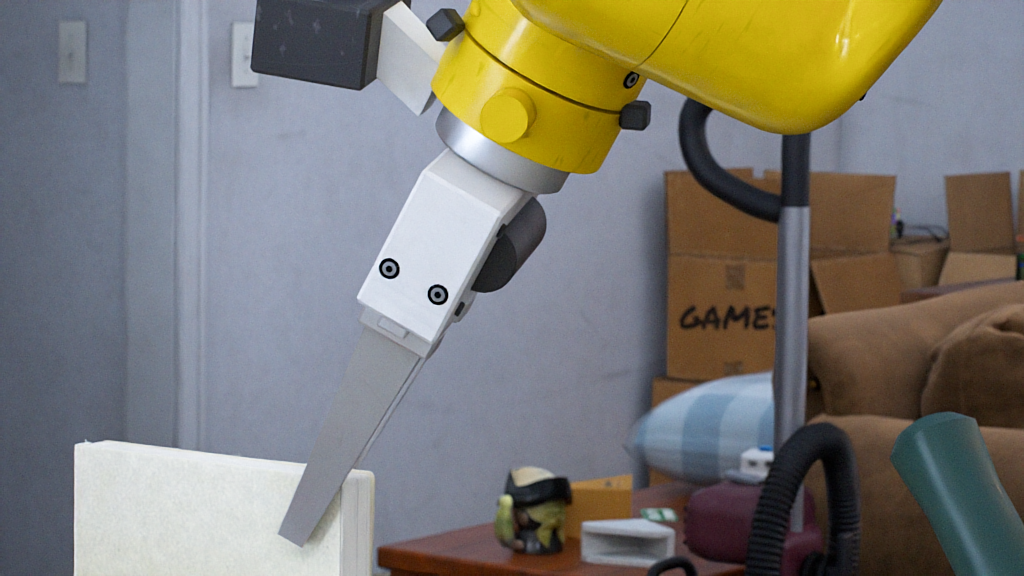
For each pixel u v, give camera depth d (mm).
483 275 1041
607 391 5934
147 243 4807
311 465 1084
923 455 1154
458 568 3240
